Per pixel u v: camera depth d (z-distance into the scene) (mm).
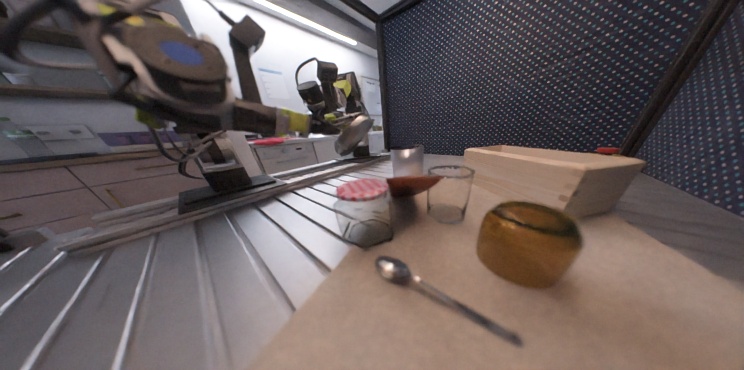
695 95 354
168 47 131
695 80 363
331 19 1467
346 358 115
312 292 168
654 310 131
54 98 854
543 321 129
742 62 289
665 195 313
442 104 762
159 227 298
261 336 134
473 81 656
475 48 611
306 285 176
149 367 119
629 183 245
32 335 145
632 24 410
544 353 112
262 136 1500
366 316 140
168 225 306
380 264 188
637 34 411
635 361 105
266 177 485
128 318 154
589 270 169
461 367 108
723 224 226
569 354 110
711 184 283
